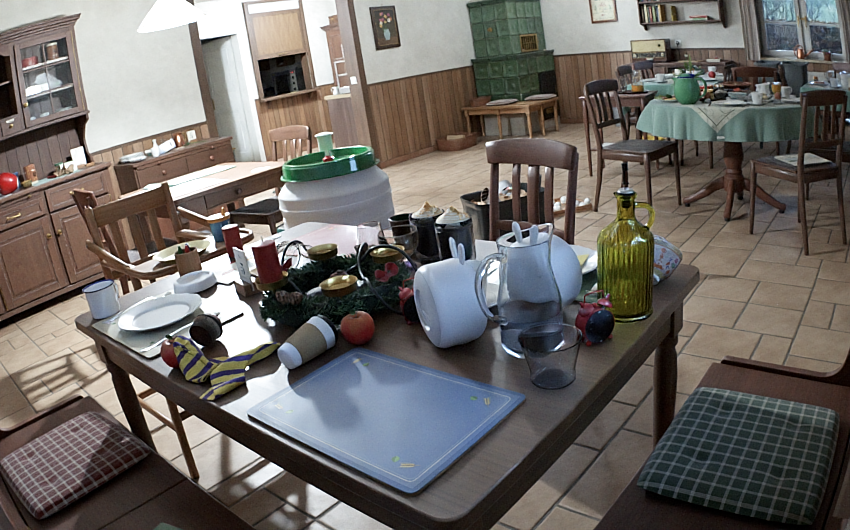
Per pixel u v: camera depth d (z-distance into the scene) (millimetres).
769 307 2544
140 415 1609
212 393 1025
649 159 3798
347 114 7170
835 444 1006
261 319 1257
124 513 1184
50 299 4315
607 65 7815
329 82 9916
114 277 2148
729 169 3804
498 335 1088
